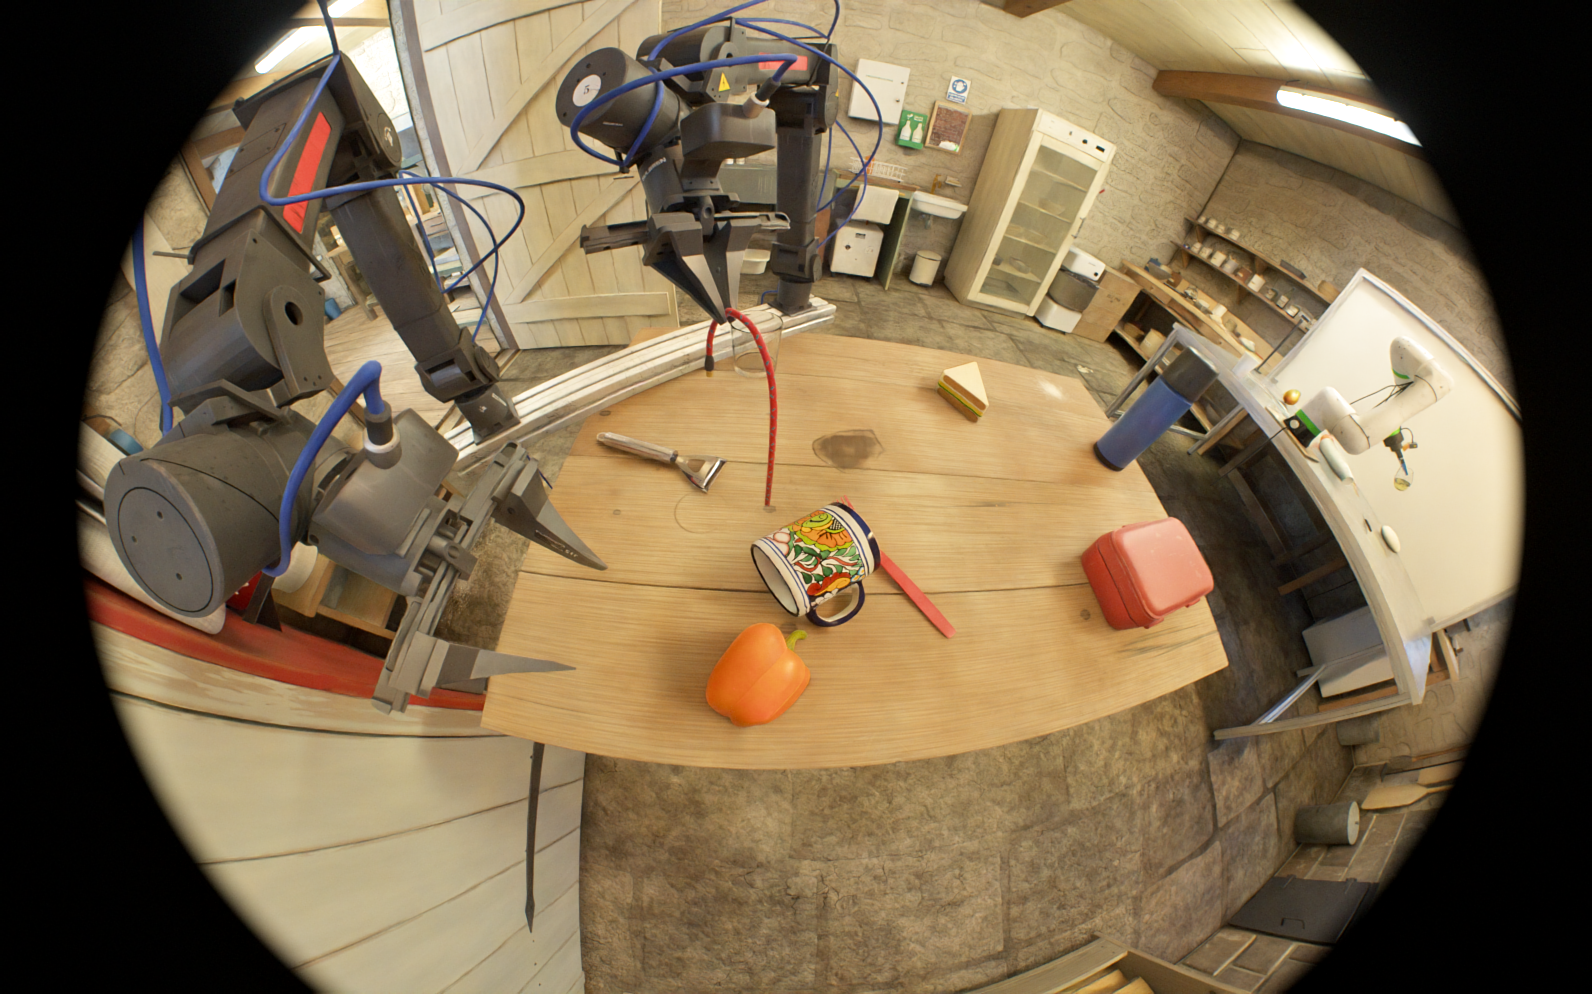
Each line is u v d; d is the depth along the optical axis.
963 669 0.327
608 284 1.491
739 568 0.372
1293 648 1.034
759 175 1.856
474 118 0.666
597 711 0.269
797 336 0.653
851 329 2.142
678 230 0.192
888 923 0.537
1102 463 0.545
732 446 0.471
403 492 0.076
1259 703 0.868
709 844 0.658
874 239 2.374
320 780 0.123
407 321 0.219
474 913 0.211
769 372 0.249
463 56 0.424
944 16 1.028
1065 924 0.472
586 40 0.533
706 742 0.268
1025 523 0.446
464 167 0.820
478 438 0.378
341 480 0.067
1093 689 0.314
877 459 0.484
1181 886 0.453
